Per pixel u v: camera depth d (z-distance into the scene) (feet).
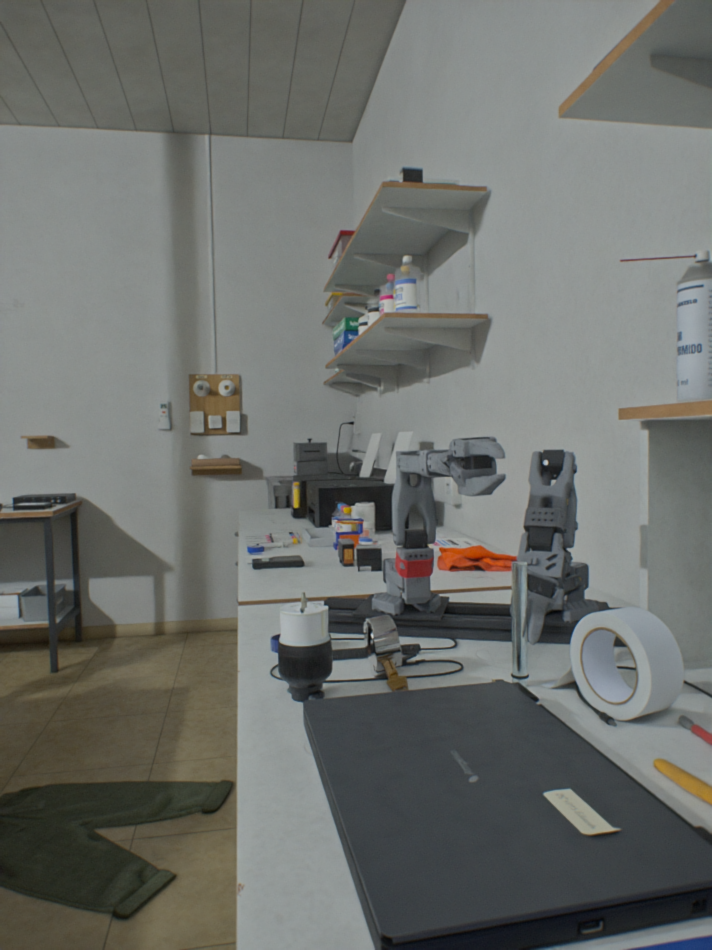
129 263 12.344
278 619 3.828
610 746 2.182
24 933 4.946
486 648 3.228
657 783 1.943
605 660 2.561
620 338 4.076
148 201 12.347
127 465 12.510
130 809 6.569
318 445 12.031
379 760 1.944
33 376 12.160
